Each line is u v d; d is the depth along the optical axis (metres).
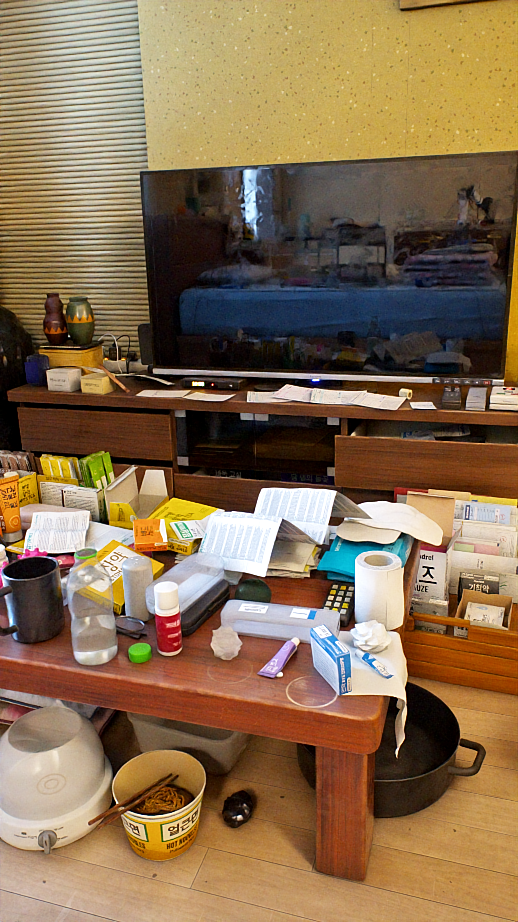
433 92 2.095
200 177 2.102
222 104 2.277
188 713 0.976
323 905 1.026
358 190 1.985
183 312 2.238
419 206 1.952
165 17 2.252
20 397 2.303
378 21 2.085
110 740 1.367
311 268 2.084
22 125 2.529
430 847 1.115
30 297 2.716
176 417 2.218
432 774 1.153
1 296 2.751
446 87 2.082
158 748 1.342
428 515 1.607
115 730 1.394
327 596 1.159
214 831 1.155
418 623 1.524
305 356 2.165
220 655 1.037
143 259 2.540
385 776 1.252
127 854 1.118
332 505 1.301
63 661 1.034
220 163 2.331
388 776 1.252
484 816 1.170
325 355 2.146
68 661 1.034
